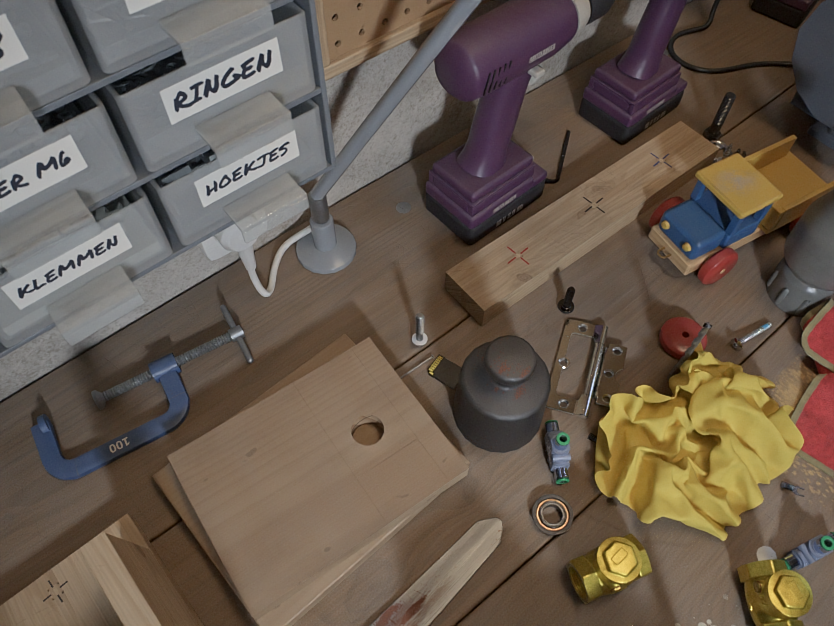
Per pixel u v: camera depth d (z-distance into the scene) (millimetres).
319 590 511
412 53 668
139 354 642
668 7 695
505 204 701
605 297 681
